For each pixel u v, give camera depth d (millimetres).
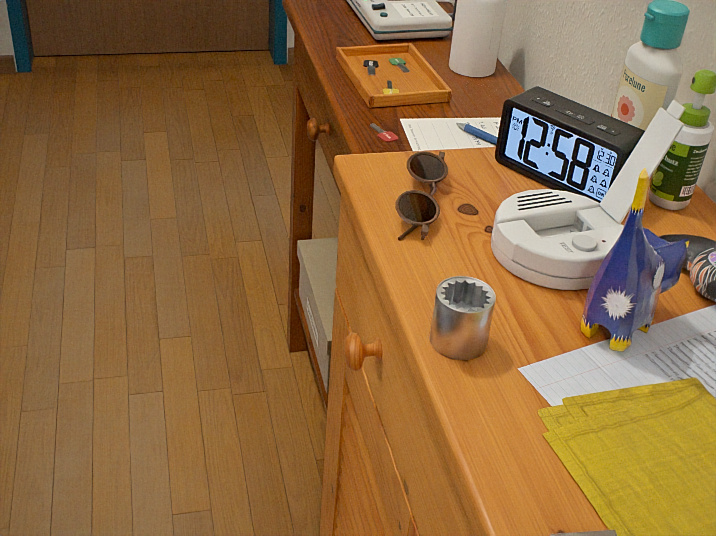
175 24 3211
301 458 1766
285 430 1823
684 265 781
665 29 833
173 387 1901
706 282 739
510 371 669
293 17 1488
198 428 1812
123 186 2528
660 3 843
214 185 2564
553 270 741
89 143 2711
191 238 2346
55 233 2324
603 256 741
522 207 793
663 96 857
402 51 1380
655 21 834
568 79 1224
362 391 910
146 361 1960
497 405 639
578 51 1190
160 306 2114
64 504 1641
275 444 1791
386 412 816
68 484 1678
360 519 1001
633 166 779
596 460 597
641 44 862
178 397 1878
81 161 2623
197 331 2051
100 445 1759
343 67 1325
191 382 1917
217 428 1815
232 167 2652
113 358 1960
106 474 1703
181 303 2128
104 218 2394
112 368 1935
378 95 1225
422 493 718
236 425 1825
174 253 2287
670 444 612
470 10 1283
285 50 3235
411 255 782
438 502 677
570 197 812
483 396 646
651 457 602
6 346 1969
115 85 3039
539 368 673
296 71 1603
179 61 3229
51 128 2770
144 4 3146
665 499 573
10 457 1721
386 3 1456
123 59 3211
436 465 674
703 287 742
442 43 1435
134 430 1796
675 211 871
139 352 1981
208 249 2313
